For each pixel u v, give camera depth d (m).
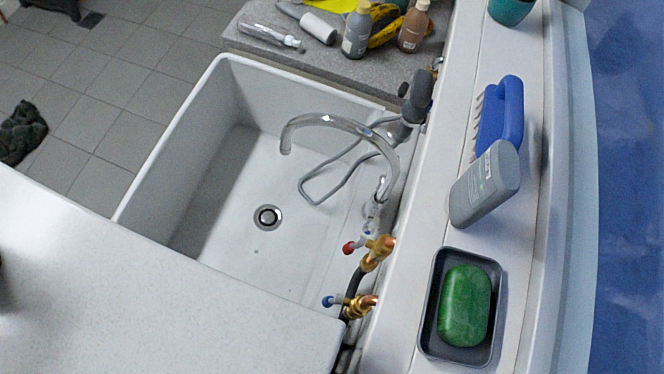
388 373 0.383
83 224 0.343
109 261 0.331
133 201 0.871
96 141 1.861
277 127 1.272
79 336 0.297
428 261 0.444
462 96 0.565
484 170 0.385
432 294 0.423
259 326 0.322
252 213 1.194
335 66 1.049
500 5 0.625
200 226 1.157
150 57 2.141
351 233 0.871
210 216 1.175
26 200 0.345
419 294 0.426
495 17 0.654
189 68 2.128
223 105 1.198
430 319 0.410
